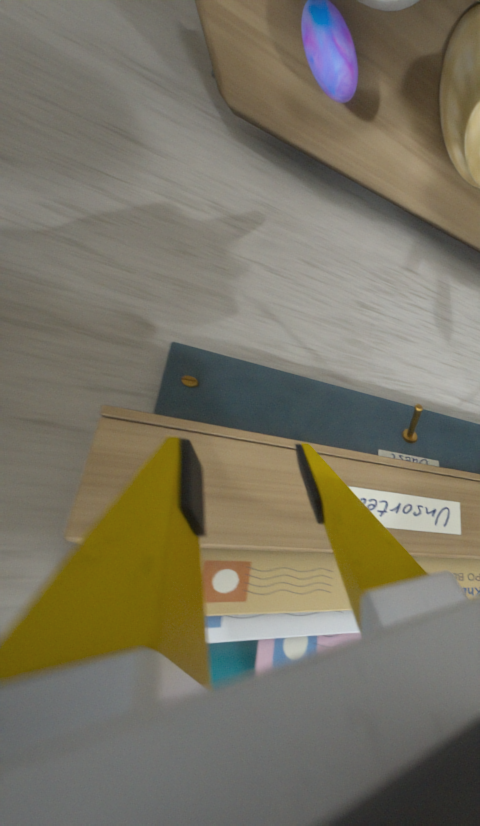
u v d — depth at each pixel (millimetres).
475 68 198
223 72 205
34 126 178
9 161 168
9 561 131
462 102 209
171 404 163
